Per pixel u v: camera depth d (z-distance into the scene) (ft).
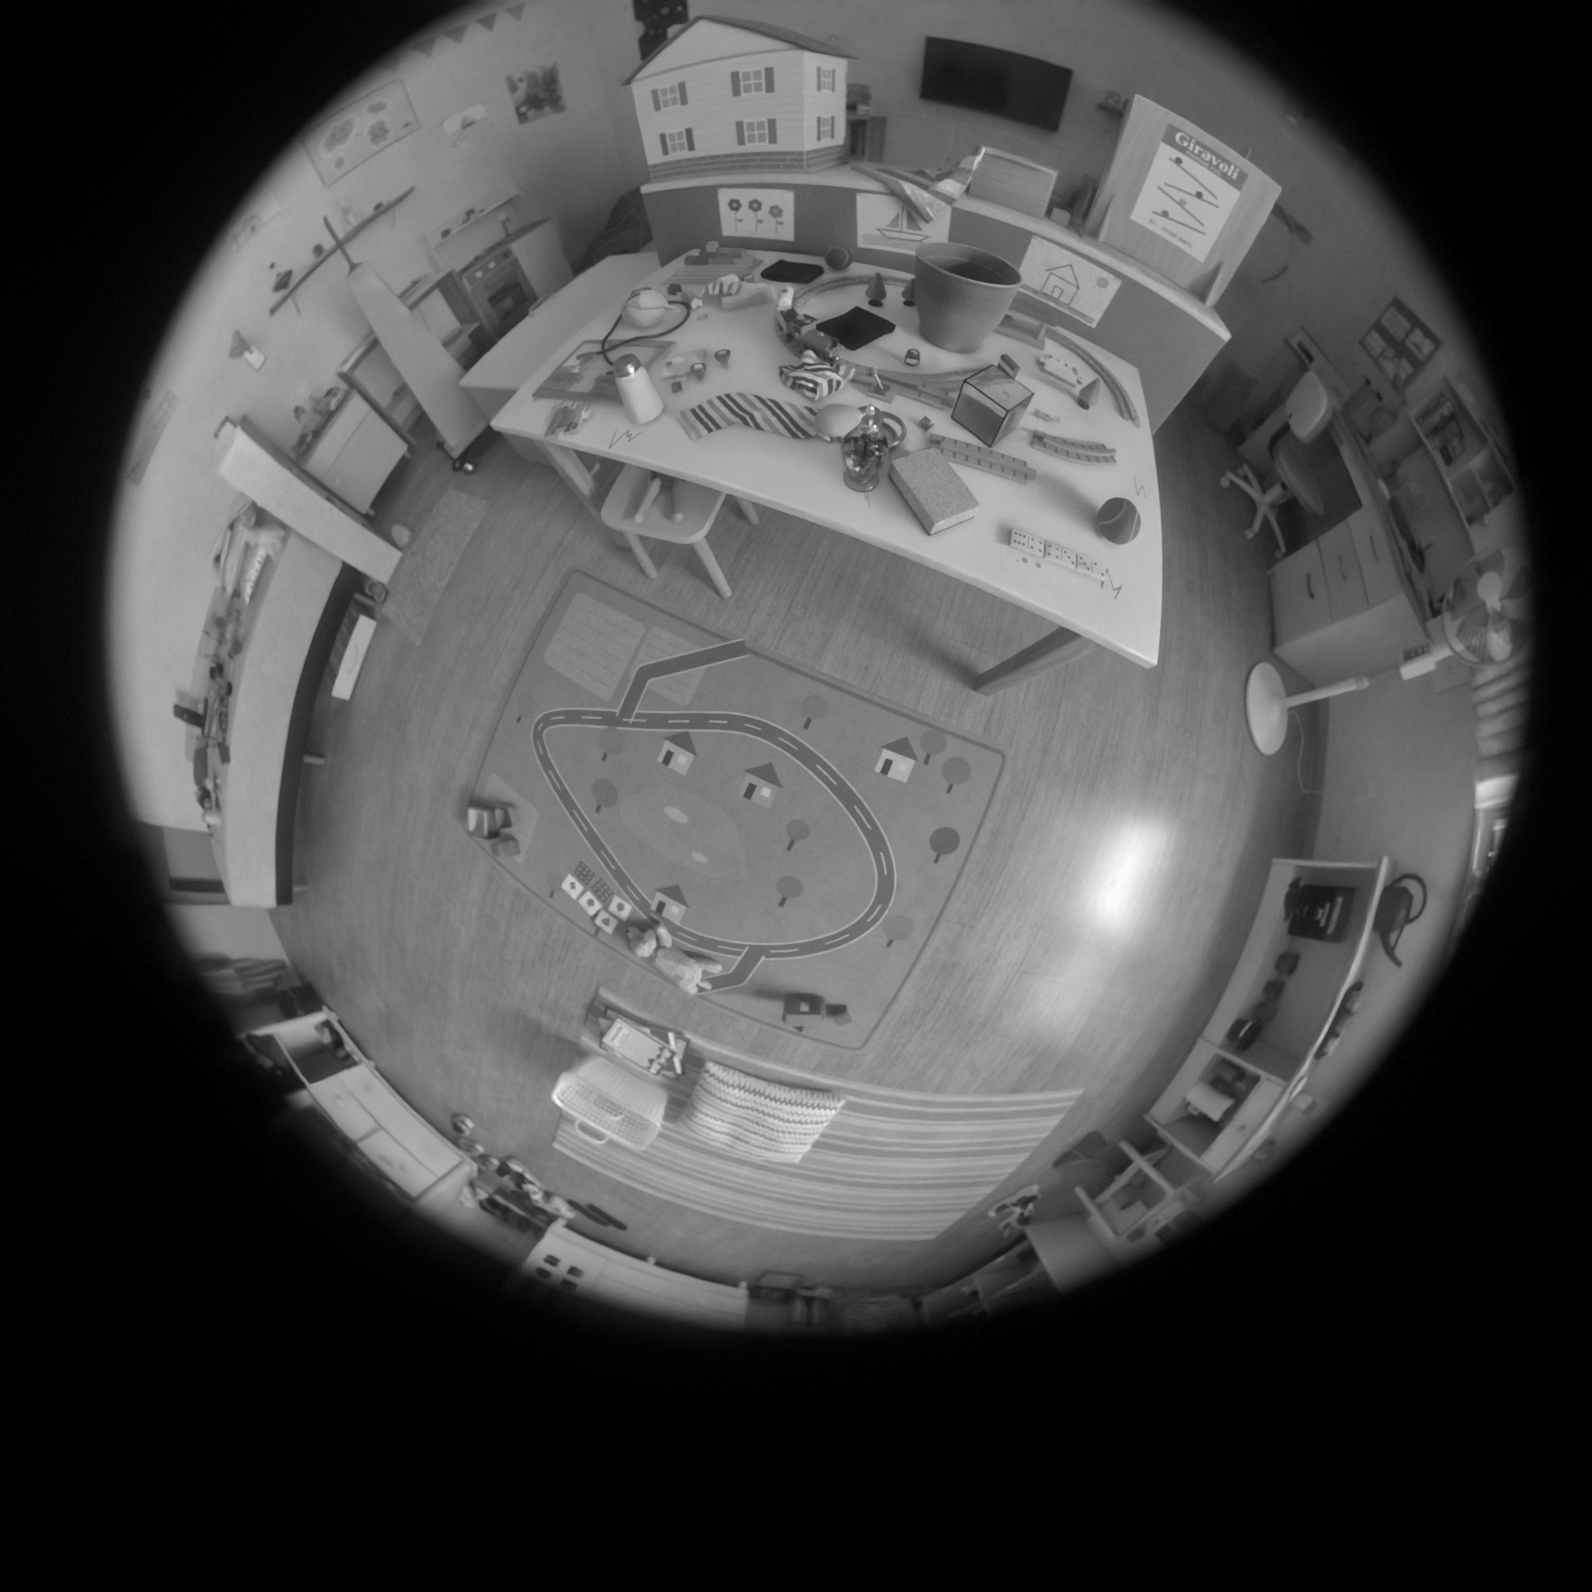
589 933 2.527
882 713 3.195
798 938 2.608
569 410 1.803
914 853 2.836
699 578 3.576
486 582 3.595
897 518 1.577
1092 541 1.563
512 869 2.662
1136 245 1.405
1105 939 2.449
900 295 2.183
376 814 2.650
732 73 0.942
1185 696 3.184
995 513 1.593
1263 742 2.864
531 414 1.856
